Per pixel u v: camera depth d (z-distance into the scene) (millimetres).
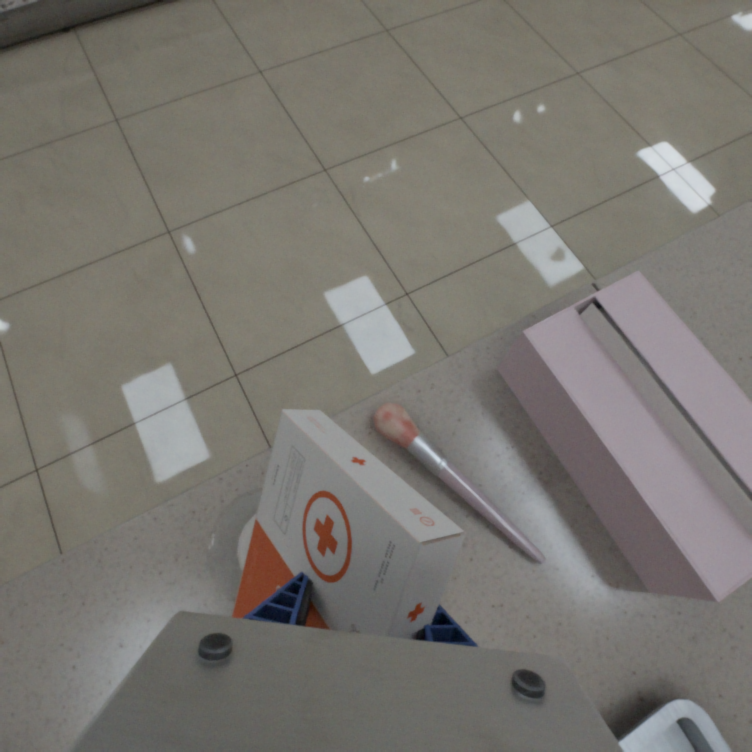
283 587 157
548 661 95
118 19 1958
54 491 1240
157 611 337
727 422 327
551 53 1971
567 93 1882
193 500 367
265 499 197
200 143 1713
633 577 357
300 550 173
